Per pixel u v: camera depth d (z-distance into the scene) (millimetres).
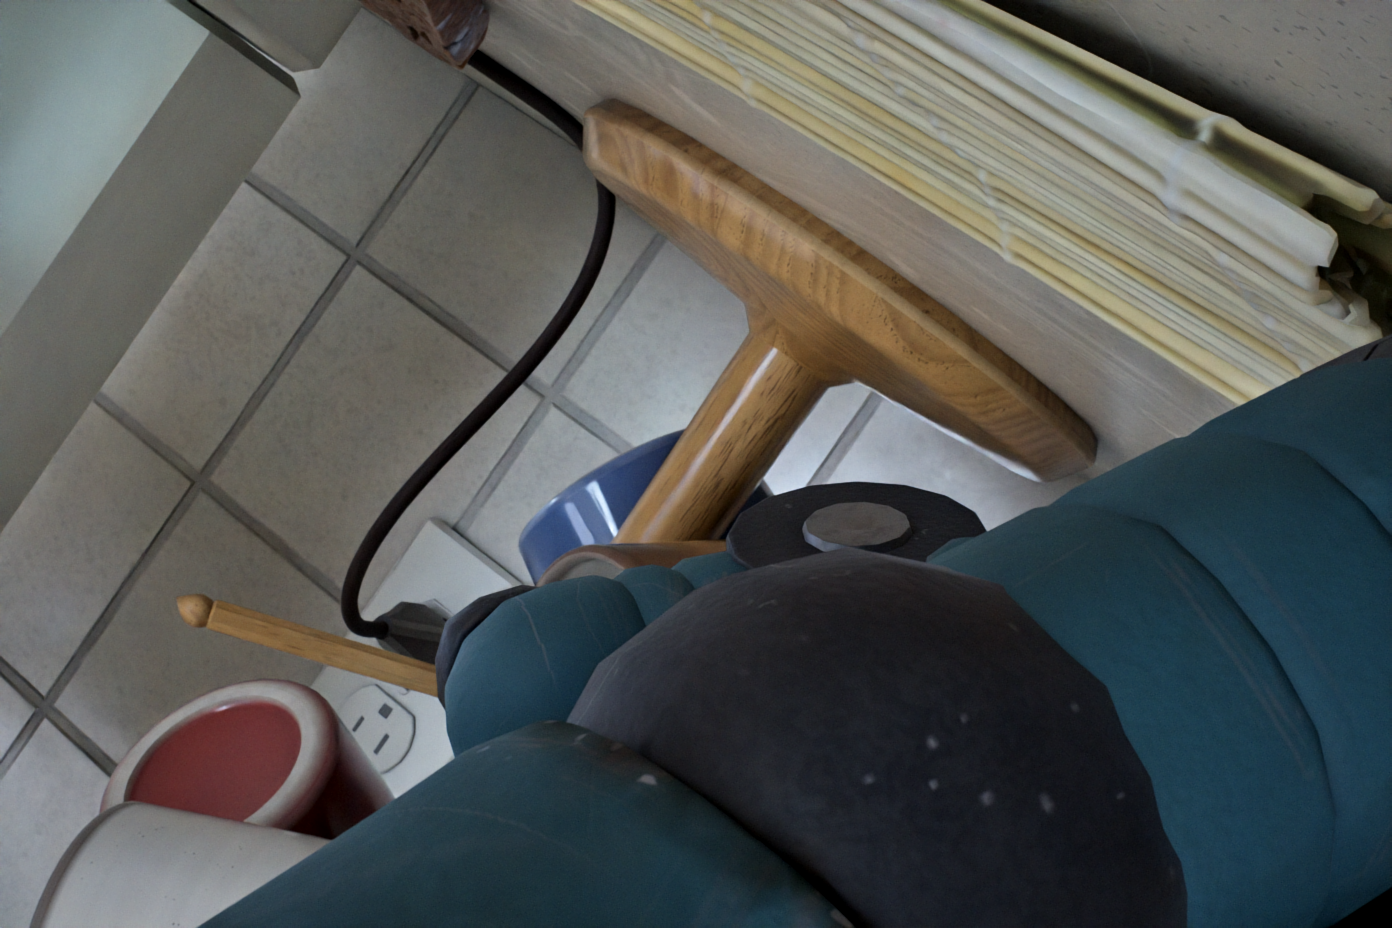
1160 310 303
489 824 66
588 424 856
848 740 67
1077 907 68
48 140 717
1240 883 73
